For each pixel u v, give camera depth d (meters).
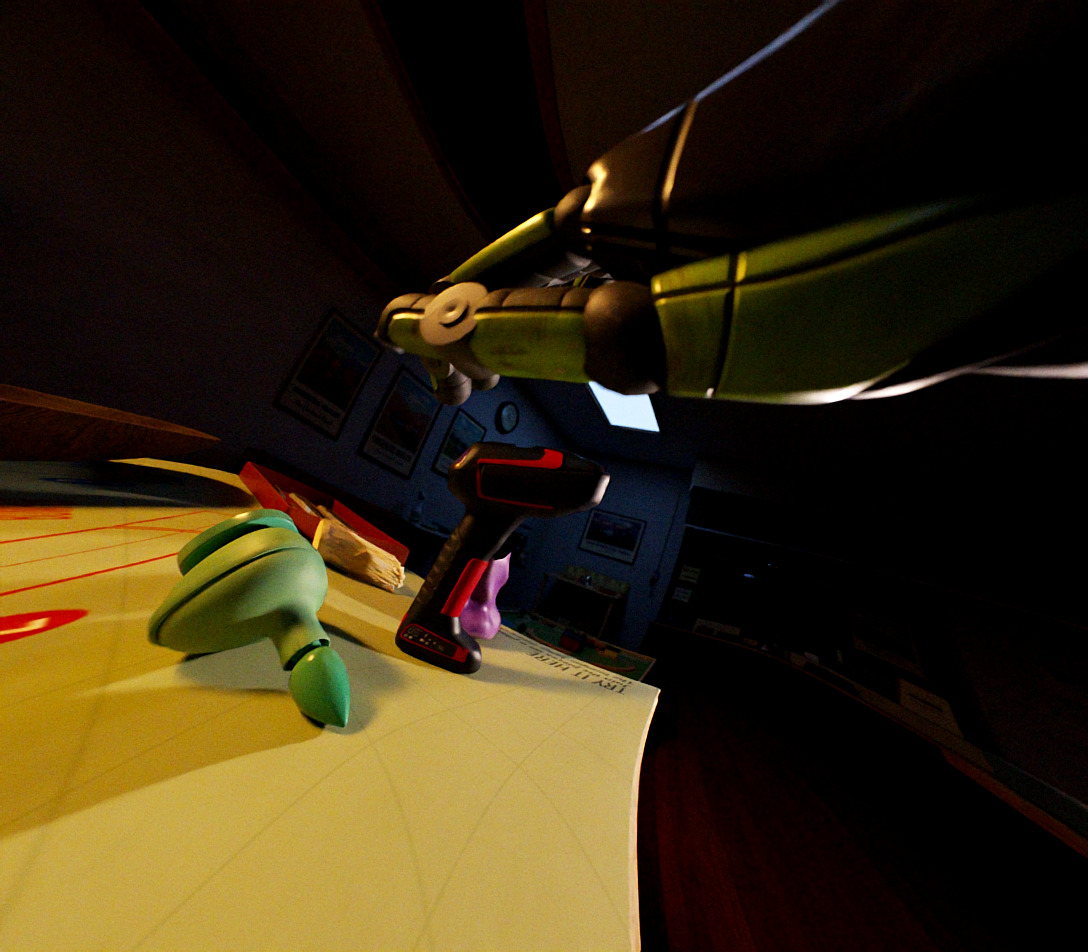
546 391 3.731
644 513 4.348
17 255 1.152
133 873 0.084
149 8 1.232
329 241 1.627
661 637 3.117
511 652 0.307
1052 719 2.455
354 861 0.086
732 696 2.543
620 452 4.666
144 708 0.110
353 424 2.142
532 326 0.055
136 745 0.101
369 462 2.324
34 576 0.168
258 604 0.120
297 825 0.088
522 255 0.062
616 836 0.115
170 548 0.203
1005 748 2.456
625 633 3.822
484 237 1.771
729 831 1.268
